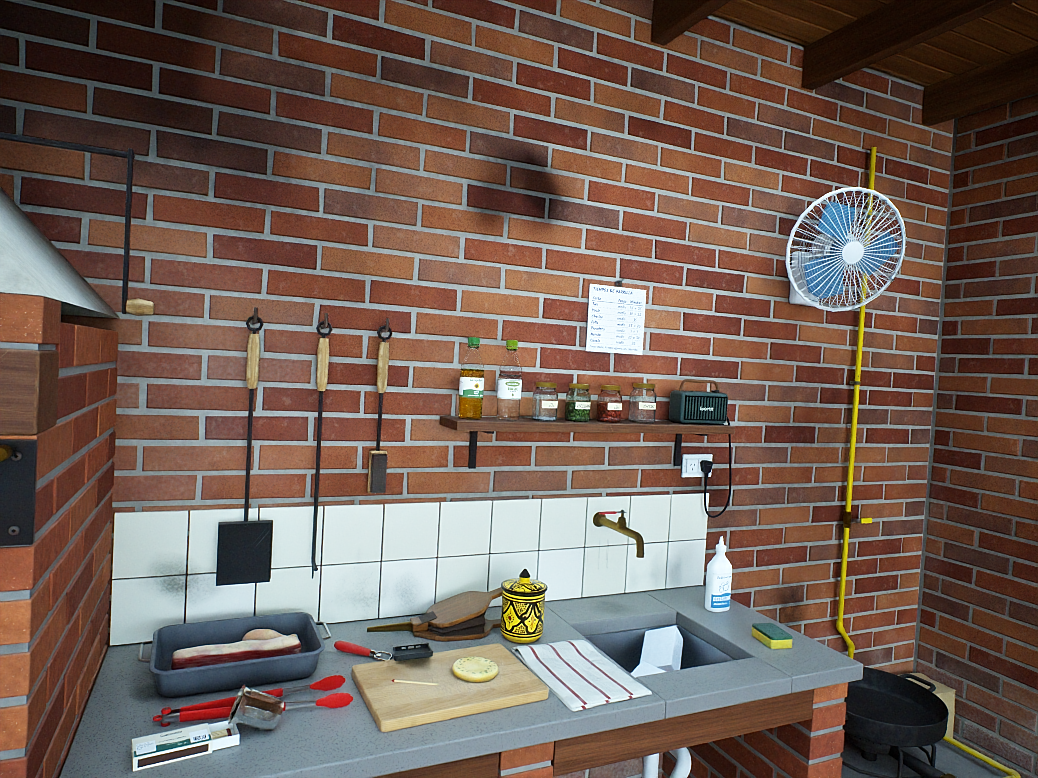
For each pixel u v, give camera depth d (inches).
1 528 33.36
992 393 97.83
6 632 34.05
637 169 81.04
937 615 103.94
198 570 63.10
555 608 76.57
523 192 75.35
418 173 70.38
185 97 61.07
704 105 84.63
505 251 74.62
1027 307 93.80
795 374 93.49
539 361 77.23
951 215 104.19
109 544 59.24
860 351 96.00
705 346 86.55
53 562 39.42
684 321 85.06
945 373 104.31
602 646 73.99
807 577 96.14
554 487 78.58
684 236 84.39
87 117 58.24
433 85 70.34
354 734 48.76
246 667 53.93
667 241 83.41
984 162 99.89
